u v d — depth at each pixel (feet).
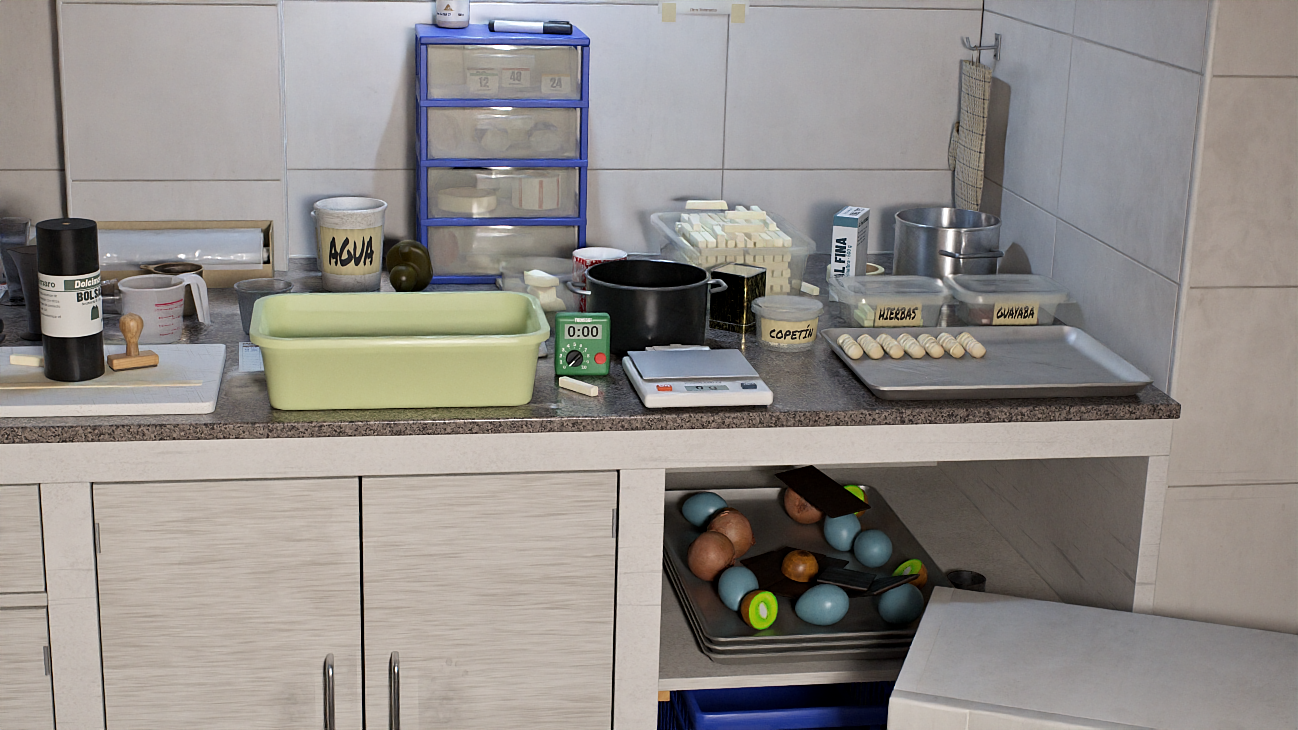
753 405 8.037
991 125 10.637
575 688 8.248
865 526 10.059
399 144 10.432
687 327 8.720
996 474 10.356
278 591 7.909
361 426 7.692
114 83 9.785
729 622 8.788
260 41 9.842
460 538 7.970
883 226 11.006
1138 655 7.386
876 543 9.344
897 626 8.797
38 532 7.677
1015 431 8.229
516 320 8.473
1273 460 8.531
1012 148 10.308
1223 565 8.641
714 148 10.718
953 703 6.932
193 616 7.881
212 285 9.774
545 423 7.812
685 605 9.007
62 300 7.814
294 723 8.086
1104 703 6.965
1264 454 8.515
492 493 7.937
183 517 7.755
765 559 9.441
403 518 7.906
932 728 6.945
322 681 8.052
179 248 9.777
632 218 10.757
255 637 7.950
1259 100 8.037
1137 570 8.518
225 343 8.755
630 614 8.183
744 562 9.466
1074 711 6.894
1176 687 7.113
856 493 10.124
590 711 8.290
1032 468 9.807
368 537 7.905
